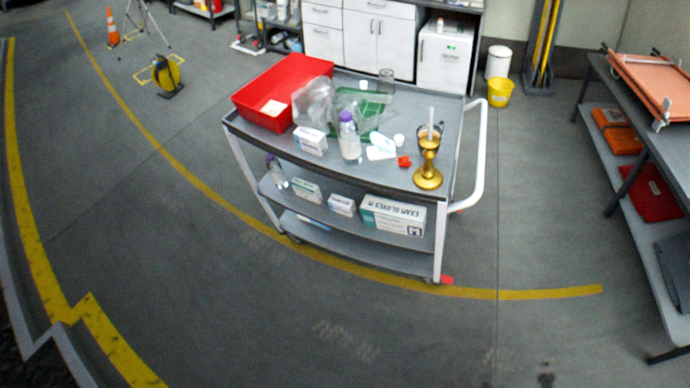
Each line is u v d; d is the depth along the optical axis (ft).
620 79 5.678
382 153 2.289
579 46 9.855
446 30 8.039
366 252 2.625
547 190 4.948
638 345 1.310
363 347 1.335
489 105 7.953
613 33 9.682
